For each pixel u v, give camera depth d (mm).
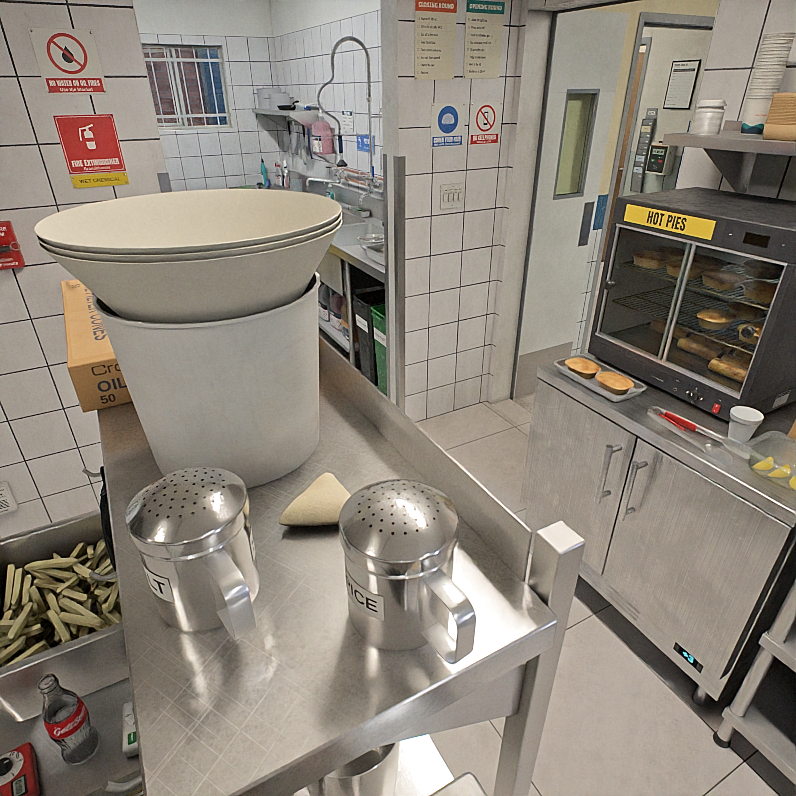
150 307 397
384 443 563
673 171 4314
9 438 2242
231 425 459
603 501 1818
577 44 2623
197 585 346
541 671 428
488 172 2784
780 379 1569
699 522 1504
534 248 3056
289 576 410
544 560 378
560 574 373
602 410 1721
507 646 357
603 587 1999
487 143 2704
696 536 1524
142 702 326
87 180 1983
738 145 1537
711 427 1586
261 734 309
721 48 1790
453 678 339
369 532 320
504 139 2745
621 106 3011
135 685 335
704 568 1527
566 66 2647
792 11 1597
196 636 365
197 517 332
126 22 1845
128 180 2044
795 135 1434
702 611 1569
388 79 2424
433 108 2492
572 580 385
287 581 405
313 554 429
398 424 532
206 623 364
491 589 397
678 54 4058
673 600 1655
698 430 1553
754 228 1392
